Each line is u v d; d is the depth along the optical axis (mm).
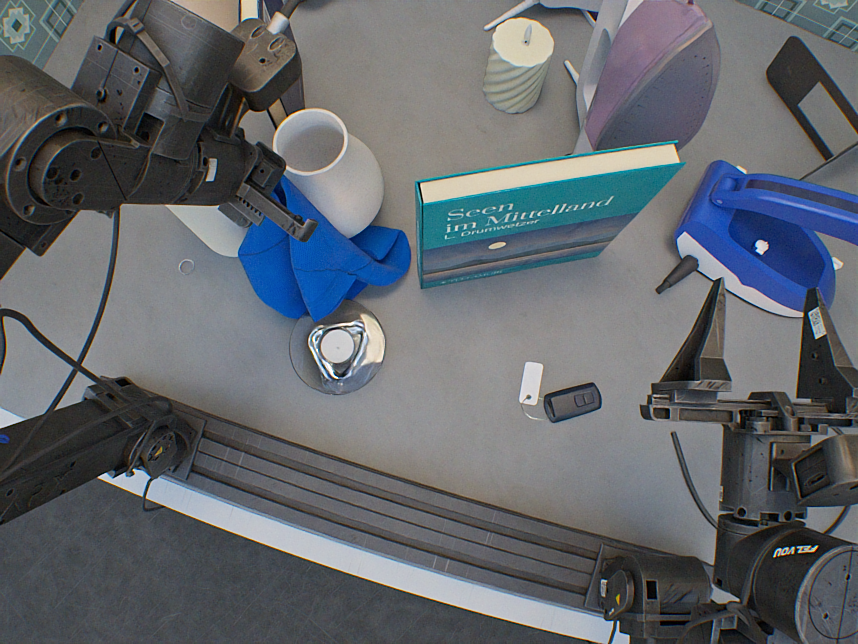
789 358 652
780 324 661
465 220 465
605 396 640
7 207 211
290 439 625
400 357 646
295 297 613
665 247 678
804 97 675
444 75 721
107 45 244
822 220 508
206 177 330
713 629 305
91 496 1371
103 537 1350
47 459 350
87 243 668
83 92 251
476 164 695
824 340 337
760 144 712
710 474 623
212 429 586
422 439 628
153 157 275
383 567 601
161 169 285
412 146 699
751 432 311
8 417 624
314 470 586
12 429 350
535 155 699
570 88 721
